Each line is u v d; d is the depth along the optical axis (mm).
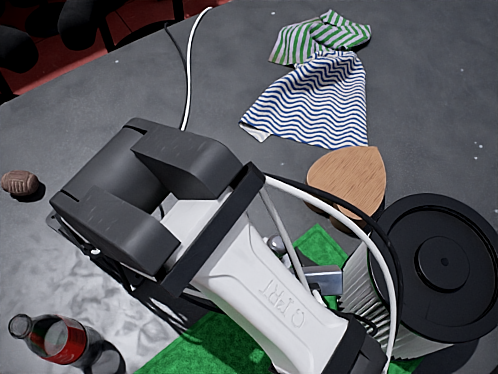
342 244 658
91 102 779
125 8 2430
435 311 450
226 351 569
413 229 502
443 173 731
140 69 823
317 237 658
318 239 656
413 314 436
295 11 929
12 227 648
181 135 275
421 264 467
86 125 752
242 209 259
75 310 590
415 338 452
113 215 243
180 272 236
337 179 650
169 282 232
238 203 258
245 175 265
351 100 791
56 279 611
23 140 731
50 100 779
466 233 505
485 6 987
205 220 251
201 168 250
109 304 597
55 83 800
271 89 770
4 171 698
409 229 502
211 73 824
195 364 558
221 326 585
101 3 1027
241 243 265
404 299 456
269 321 278
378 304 468
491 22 956
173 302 604
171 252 235
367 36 874
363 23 920
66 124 752
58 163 710
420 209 514
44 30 2288
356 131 751
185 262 238
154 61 835
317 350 300
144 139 285
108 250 269
